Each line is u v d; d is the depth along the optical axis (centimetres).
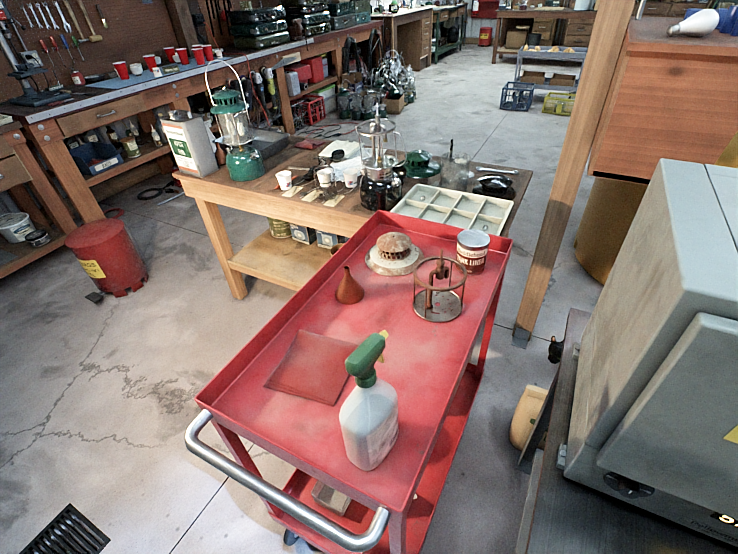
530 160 358.0
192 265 249.5
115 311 217.5
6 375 183.7
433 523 127.3
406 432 71.0
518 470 139.5
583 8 610.3
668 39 85.8
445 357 84.2
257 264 197.2
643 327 43.1
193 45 335.8
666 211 46.7
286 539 117.4
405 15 585.5
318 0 427.8
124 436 156.4
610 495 58.6
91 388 176.0
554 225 146.3
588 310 201.9
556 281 221.3
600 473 56.6
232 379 81.1
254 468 93.6
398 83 516.4
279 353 87.2
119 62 285.0
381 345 53.8
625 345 48.2
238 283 214.9
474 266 103.7
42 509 134.5
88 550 134.1
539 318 199.0
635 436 45.7
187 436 68.3
